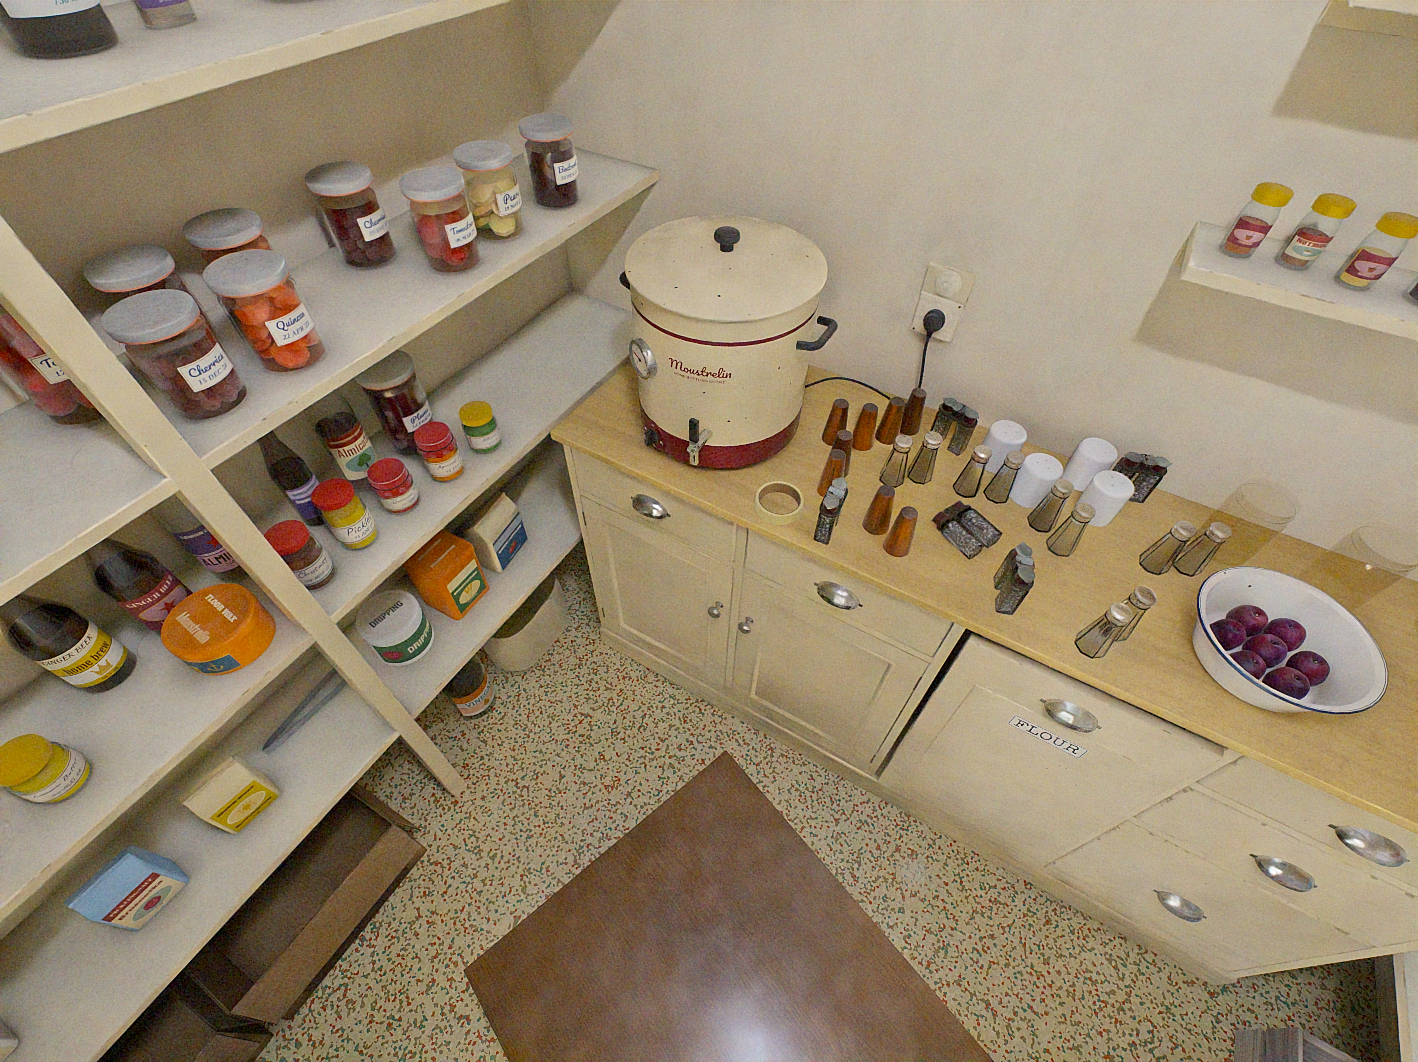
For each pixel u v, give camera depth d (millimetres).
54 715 967
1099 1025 1439
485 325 1529
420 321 1001
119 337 737
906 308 1298
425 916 1544
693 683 1870
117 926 1090
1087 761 1155
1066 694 1070
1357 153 839
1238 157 899
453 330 1451
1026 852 1506
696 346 1057
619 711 1881
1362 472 1079
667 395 1168
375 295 1039
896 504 1234
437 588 1442
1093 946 1535
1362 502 1109
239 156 962
